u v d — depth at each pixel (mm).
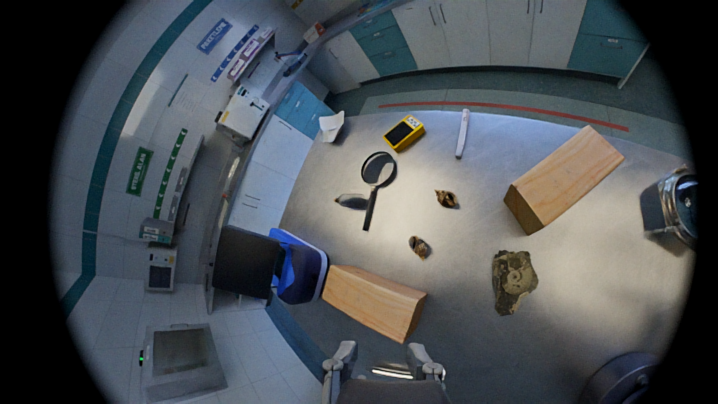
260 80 1616
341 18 1505
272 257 395
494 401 185
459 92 1346
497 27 752
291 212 657
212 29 915
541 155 257
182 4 562
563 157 174
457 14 800
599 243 166
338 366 71
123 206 805
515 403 163
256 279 374
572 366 136
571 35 477
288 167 1801
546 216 179
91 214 542
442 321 294
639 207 124
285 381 1071
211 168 1535
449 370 253
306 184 647
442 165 379
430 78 1574
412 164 422
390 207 426
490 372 212
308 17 1538
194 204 1461
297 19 1543
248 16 1105
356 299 311
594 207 182
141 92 683
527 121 282
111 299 579
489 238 290
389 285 322
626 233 136
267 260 389
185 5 587
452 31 964
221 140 1534
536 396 149
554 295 196
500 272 254
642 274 104
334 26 1490
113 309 542
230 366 929
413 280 351
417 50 1302
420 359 81
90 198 522
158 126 929
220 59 1148
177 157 1184
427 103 1513
